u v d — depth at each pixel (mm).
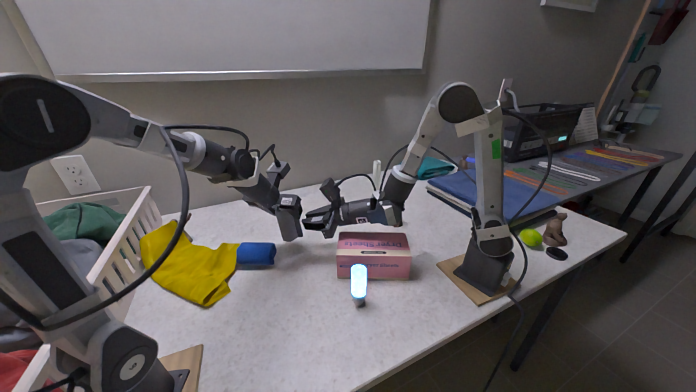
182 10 639
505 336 1245
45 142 196
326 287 549
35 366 290
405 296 525
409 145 469
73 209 579
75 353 264
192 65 696
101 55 611
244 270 600
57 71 592
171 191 822
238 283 563
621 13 1448
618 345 1197
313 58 824
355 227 756
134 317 489
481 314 484
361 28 848
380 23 868
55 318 229
